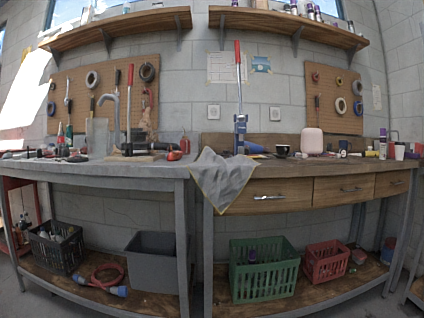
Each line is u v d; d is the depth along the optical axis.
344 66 1.340
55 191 1.404
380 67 1.334
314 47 1.335
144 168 0.735
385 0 1.101
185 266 0.788
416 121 0.991
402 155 0.782
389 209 1.332
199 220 1.409
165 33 1.335
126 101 1.341
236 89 1.358
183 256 0.785
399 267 0.815
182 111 1.367
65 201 1.408
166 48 1.341
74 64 1.343
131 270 1.020
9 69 1.332
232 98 1.362
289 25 1.182
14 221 1.430
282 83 1.354
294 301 0.908
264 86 1.356
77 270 1.071
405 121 1.136
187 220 1.410
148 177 0.737
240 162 0.808
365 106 1.358
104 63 1.324
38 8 1.297
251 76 1.353
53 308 0.850
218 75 1.352
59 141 0.891
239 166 0.735
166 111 1.367
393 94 1.273
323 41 1.296
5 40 1.307
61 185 1.400
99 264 1.208
